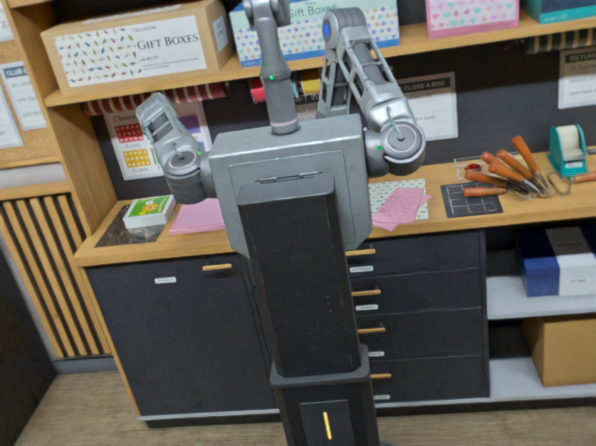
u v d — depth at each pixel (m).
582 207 1.949
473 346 2.275
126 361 2.480
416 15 2.139
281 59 1.309
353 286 2.200
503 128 2.299
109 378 3.065
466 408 2.488
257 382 2.464
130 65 2.070
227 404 2.538
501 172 1.997
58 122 2.207
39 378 3.006
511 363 2.523
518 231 2.496
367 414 1.505
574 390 2.347
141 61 2.058
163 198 2.448
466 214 2.022
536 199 2.034
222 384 2.488
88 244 2.309
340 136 1.314
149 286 2.289
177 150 1.460
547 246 2.297
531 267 2.203
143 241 2.248
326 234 1.283
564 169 2.131
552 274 2.193
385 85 1.441
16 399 2.819
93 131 2.457
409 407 2.516
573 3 1.825
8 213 2.671
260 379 2.455
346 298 1.369
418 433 2.449
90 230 2.356
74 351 3.030
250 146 1.353
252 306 2.287
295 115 1.373
